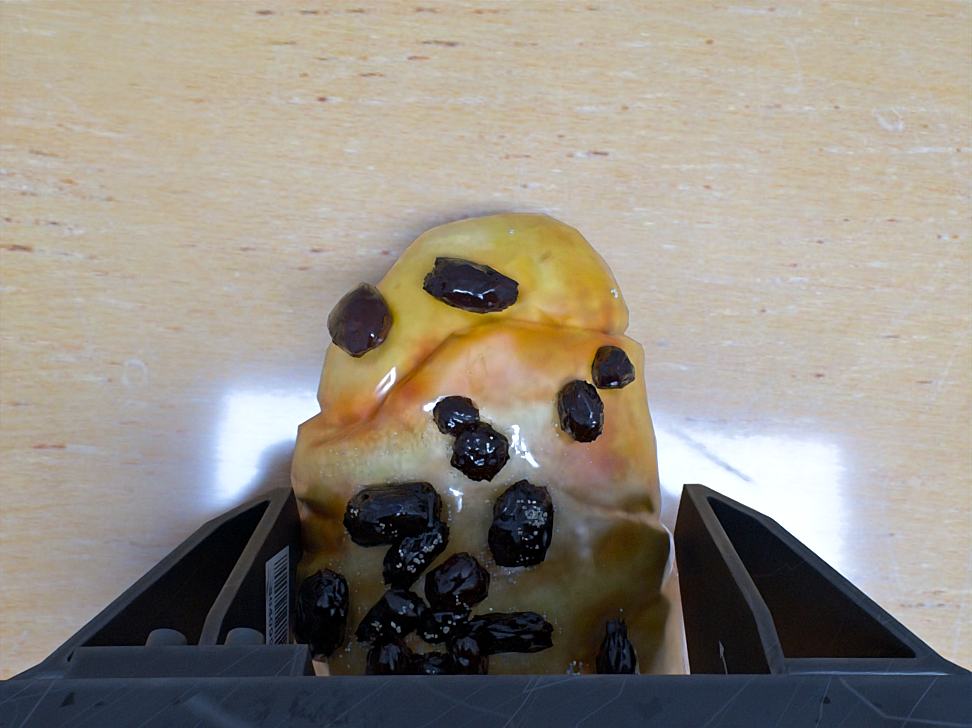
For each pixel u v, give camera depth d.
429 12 0.172
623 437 0.142
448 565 0.131
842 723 0.073
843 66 0.178
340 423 0.144
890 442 0.180
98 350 0.169
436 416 0.134
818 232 0.178
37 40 0.167
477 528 0.134
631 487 0.142
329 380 0.148
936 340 0.180
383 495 0.132
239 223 0.170
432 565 0.134
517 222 0.152
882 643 0.118
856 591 0.121
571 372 0.139
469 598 0.130
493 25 0.173
